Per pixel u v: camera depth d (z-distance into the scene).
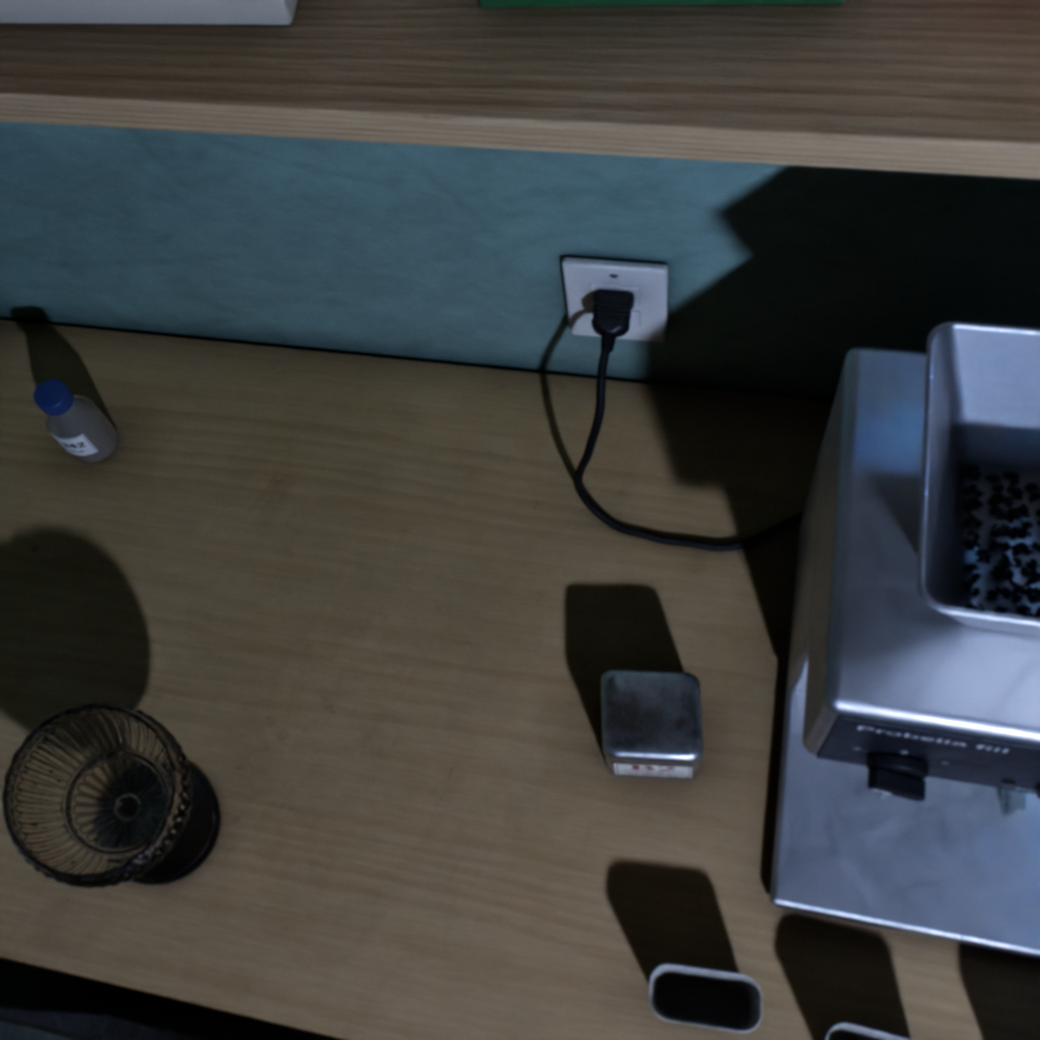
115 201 1.106
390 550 1.172
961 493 0.763
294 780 1.098
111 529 1.234
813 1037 0.946
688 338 1.116
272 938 1.047
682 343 1.126
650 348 1.146
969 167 0.515
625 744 0.985
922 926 0.945
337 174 1.000
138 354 1.314
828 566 0.791
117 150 1.033
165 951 1.058
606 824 1.036
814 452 1.137
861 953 0.964
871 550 0.767
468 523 1.169
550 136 0.552
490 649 1.115
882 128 0.513
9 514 1.262
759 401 1.167
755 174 0.894
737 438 1.156
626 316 1.036
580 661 1.097
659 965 0.986
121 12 0.606
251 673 1.146
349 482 1.209
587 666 1.094
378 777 1.086
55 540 1.240
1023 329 0.685
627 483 1.157
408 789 1.077
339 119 0.572
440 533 1.170
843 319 1.038
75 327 1.344
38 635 1.201
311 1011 1.018
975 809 0.972
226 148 0.999
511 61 0.562
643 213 0.963
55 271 1.250
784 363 1.121
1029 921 0.934
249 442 1.247
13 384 1.327
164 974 1.050
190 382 1.288
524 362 1.220
